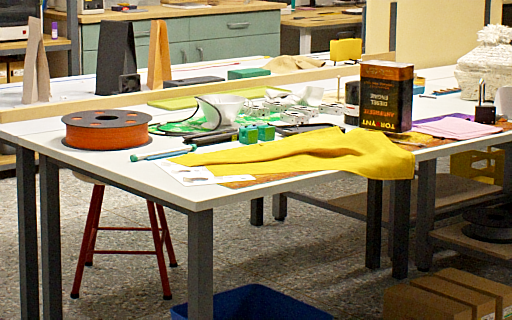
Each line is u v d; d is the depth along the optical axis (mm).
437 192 3478
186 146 2058
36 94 2553
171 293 2894
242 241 3360
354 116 2311
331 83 2916
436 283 2524
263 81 2833
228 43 4773
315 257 3200
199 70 3170
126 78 2609
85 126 2069
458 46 3390
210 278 1788
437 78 3104
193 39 4640
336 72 3010
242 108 2454
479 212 3067
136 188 1843
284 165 1940
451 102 2612
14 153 4208
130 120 2134
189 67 3232
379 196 3058
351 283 2972
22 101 2602
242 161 1952
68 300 2842
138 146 2101
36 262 2337
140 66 4476
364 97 2205
